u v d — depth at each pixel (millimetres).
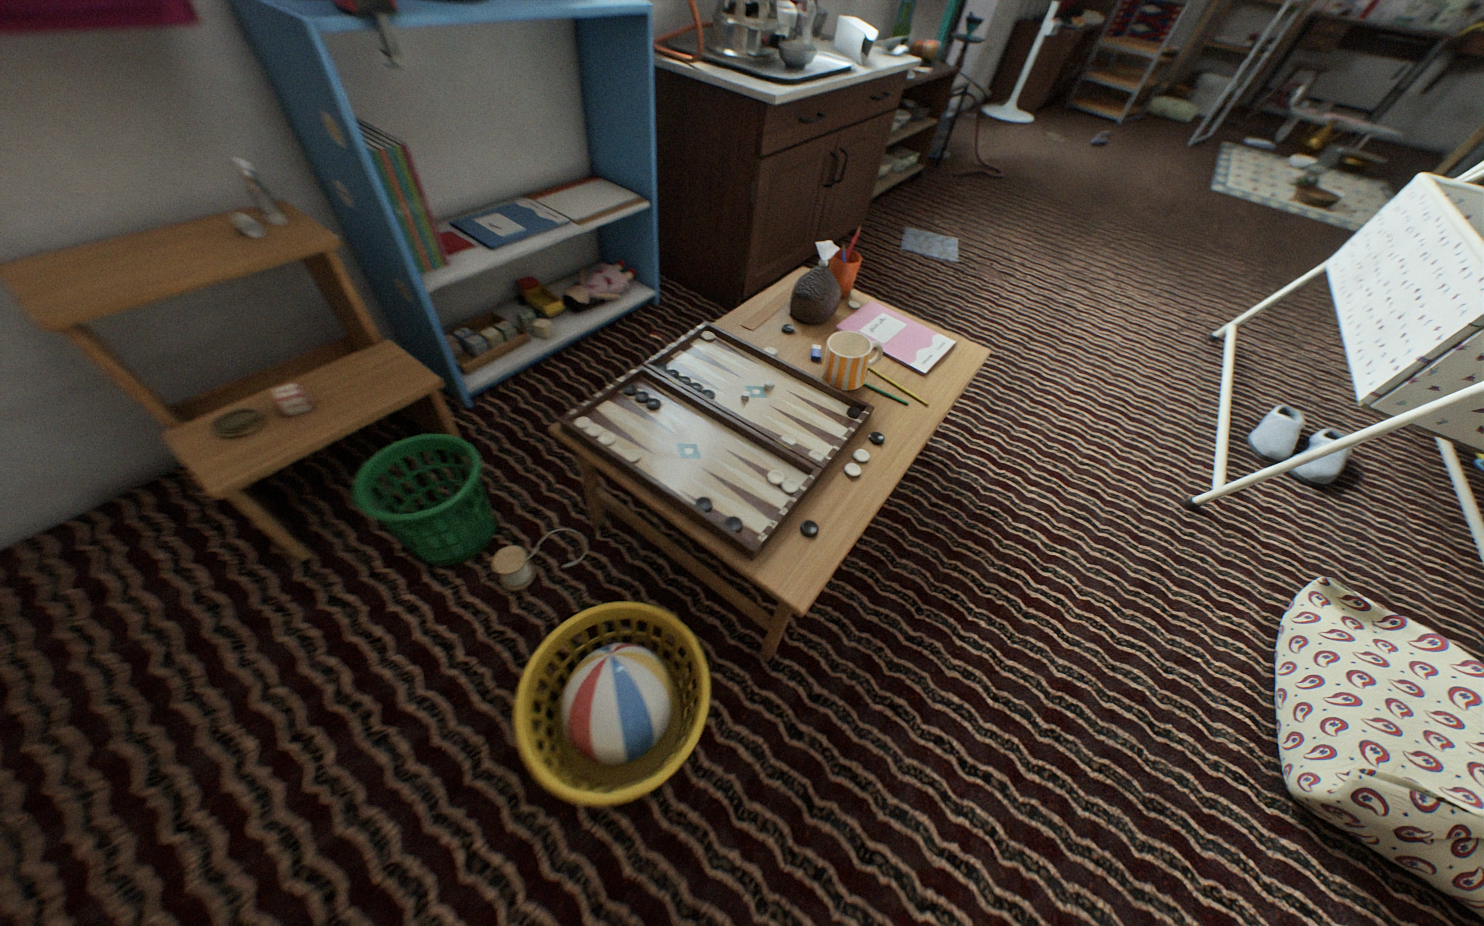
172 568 914
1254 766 880
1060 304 1936
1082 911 723
